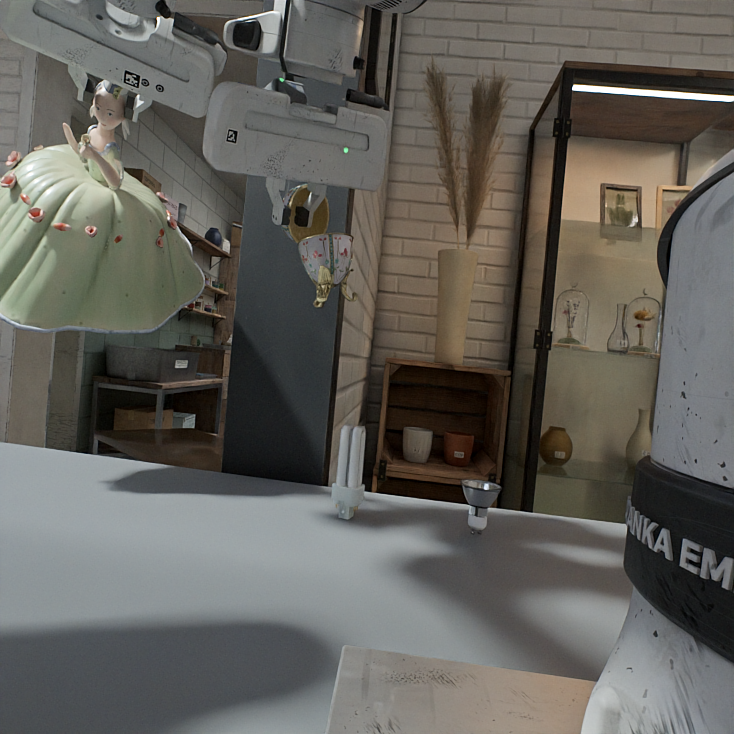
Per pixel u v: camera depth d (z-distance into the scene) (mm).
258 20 470
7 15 461
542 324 1420
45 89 2017
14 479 610
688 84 1380
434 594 431
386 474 1566
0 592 354
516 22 1837
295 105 507
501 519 678
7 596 350
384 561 492
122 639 316
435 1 1859
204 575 418
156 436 2779
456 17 1851
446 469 1594
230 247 5521
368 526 591
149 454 2338
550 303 1414
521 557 542
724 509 121
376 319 1885
